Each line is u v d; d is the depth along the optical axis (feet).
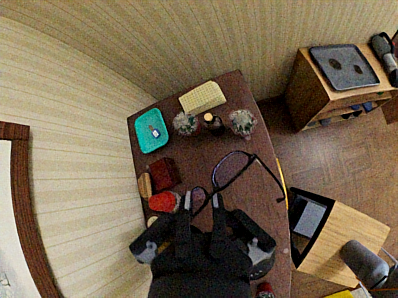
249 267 0.316
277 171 1.031
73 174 0.986
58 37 0.854
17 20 0.421
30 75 0.696
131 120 1.650
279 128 3.133
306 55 1.351
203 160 1.292
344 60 1.036
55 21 0.668
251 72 2.089
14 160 0.569
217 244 0.369
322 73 1.283
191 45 1.462
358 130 2.112
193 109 1.233
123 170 1.478
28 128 0.662
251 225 0.429
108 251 1.063
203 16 1.039
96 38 1.064
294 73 1.928
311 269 1.190
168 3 0.850
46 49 0.788
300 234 2.494
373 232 0.817
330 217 1.153
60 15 0.634
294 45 1.354
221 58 1.741
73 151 1.021
